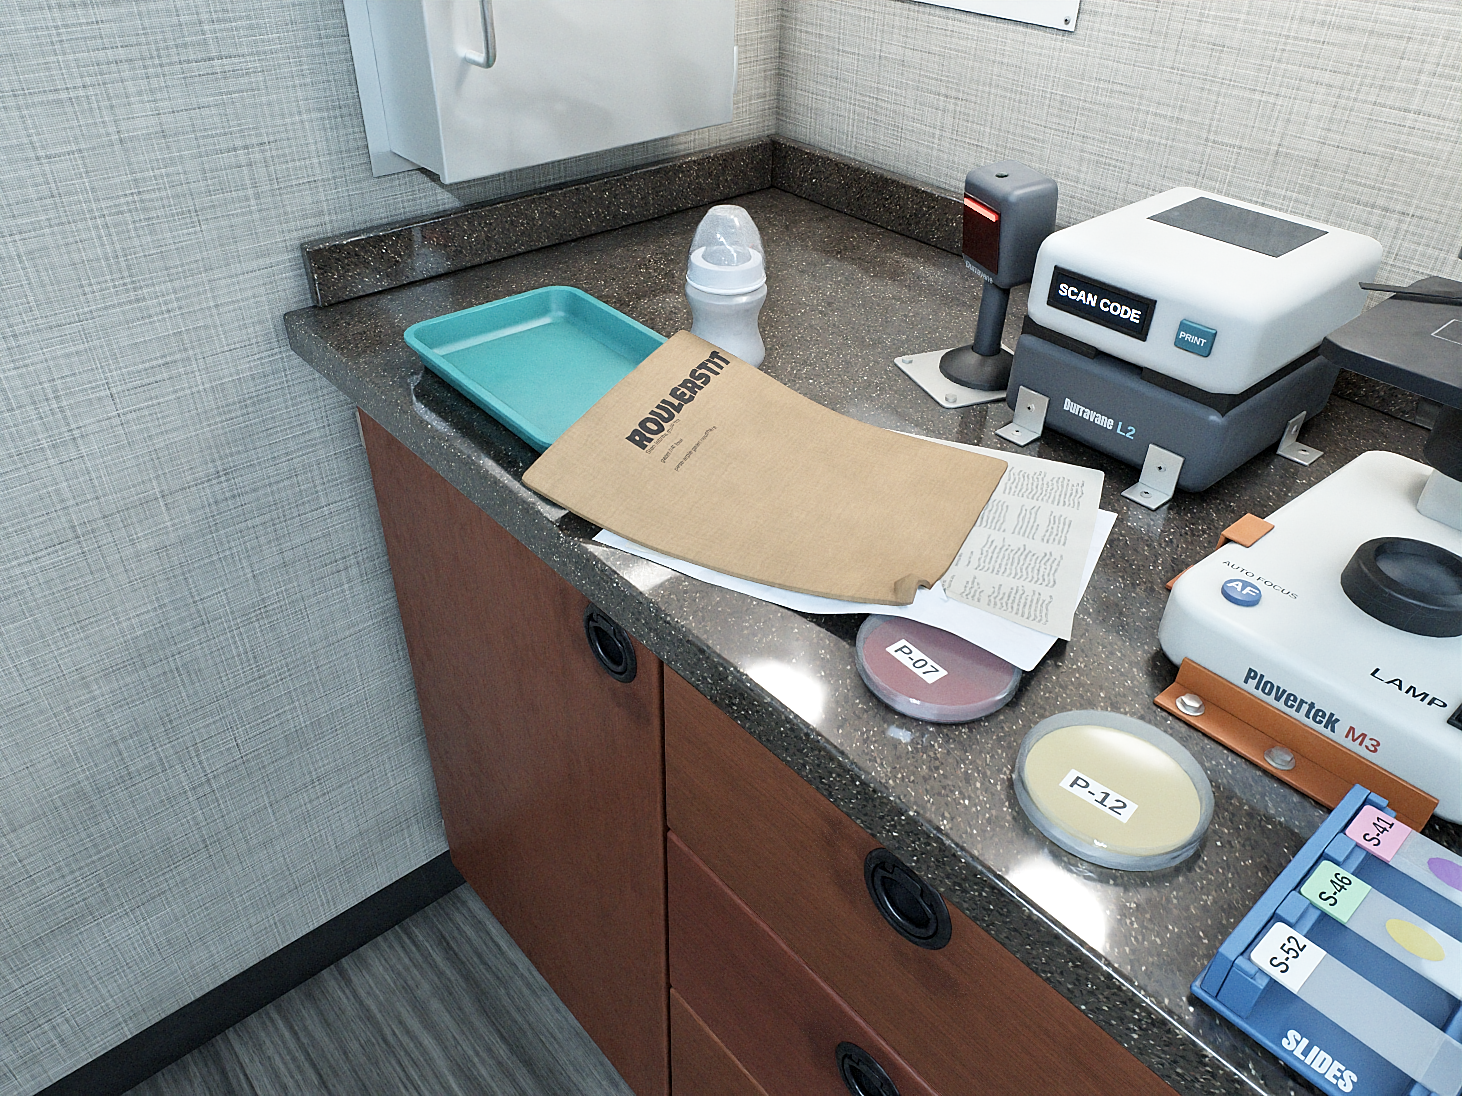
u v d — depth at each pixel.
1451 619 0.548
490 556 0.904
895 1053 0.700
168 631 1.053
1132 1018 0.453
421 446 0.833
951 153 1.098
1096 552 0.696
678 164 1.178
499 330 0.939
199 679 1.101
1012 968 0.562
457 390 0.861
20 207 0.810
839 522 0.712
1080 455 0.796
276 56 0.879
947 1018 0.630
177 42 0.828
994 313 0.858
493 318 0.933
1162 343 0.713
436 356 0.847
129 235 0.868
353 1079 1.312
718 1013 0.903
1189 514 0.735
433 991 1.407
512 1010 1.388
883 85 1.130
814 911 0.705
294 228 0.953
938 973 0.618
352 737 1.275
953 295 1.034
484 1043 1.351
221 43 0.848
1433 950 0.428
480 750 1.136
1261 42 0.839
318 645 1.180
